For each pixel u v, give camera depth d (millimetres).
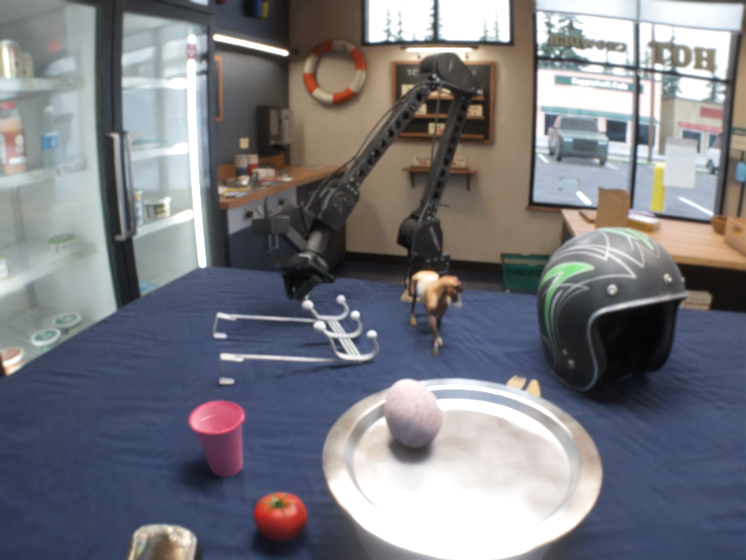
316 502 522
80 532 427
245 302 1134
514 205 3888
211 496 519
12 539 404
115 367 807
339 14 3760
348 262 4434
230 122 3269
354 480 416
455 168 3758
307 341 937
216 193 2019
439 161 1071
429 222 1068
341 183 965
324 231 989
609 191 1726
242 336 954
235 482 548
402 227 1124
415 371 825
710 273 1888
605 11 3140
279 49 3417
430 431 450
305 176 3274
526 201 3849
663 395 705
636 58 3199
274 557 437
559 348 742
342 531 479
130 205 1453
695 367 783
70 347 871
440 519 374
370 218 4278
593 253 691
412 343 929
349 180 986
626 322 826
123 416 662
